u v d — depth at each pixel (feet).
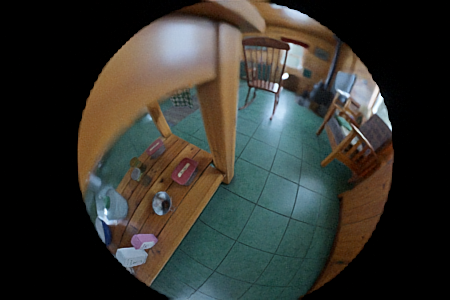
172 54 0.205
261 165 2.777
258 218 1.908
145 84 0.202
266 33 4.568
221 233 1.683
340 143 1.889
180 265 0.985
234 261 1.249
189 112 4.532
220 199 2.171
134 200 1.243
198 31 0.181
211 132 1.080
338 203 1.838
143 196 1.360
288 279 0.701
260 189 2.348
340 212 1.572
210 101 0.743
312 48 3.578
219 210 2.008
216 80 0.561
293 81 8.440
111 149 2.918
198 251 1.342
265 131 3.714
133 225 0.896
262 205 2.099
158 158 1.961
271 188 2.361
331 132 2.586
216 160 1.599
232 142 1.349
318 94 5.417
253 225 1.809
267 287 0.637
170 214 1.271
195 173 1.802
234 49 0.435
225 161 1.461
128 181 1.467
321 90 4.962
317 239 1.321
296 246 1.351
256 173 2.621
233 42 0.374
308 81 7.285
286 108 5.378
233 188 2.353
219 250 1.416
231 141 1.297
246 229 1.753
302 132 3.908
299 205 2.032
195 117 4.228
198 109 4.738
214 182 1.716
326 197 2.063
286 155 3.031
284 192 2.283
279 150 3.149
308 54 4.546
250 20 0.166
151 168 1.779
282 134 3.676
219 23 0.182
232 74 0.612
